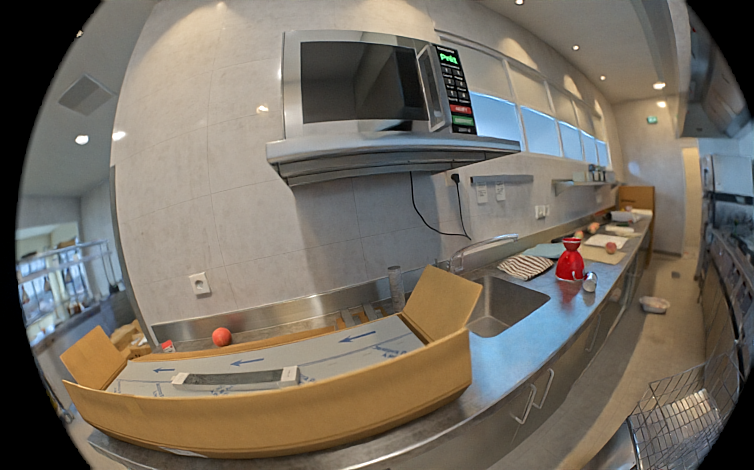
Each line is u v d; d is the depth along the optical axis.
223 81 0.594
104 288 1.687
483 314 1.097
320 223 0.851
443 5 0.906
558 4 0.750
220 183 0.675
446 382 0.316
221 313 0.720
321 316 0.872
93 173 1.119
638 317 1.212
